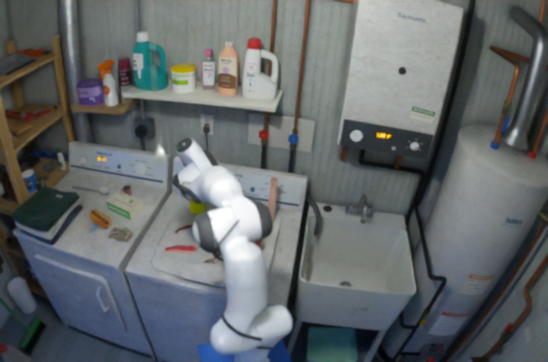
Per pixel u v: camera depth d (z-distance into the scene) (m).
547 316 1.102
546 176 1.116
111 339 1.861
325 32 1.460
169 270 1.397
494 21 1.253
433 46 1.155
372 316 1.574
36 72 1.792
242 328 0.922
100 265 1.404
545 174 1.128
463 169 1.294
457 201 1.342
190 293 1.378
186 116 1.807
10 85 1.795
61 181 1.837
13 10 1.569
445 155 1.669
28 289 1.991
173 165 1.805
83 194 1.759
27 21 1.605
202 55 1.611
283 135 1.753
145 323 1.611
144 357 1.933
